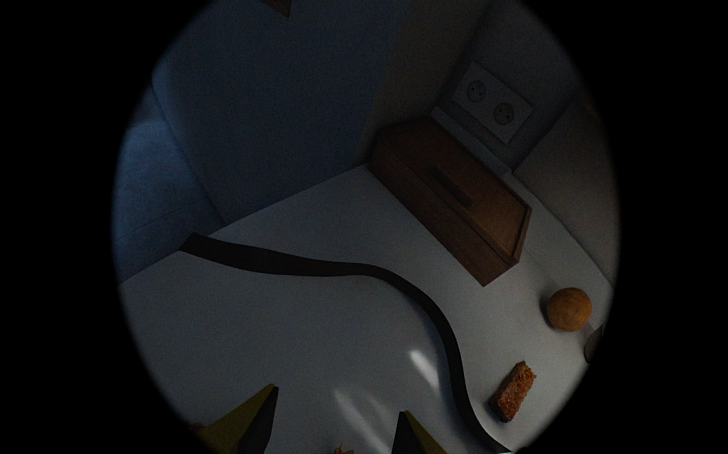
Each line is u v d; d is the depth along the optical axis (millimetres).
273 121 515
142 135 1335
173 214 1146
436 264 351
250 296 229
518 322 344
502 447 203
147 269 201
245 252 246
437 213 363
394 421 210
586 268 394
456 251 366
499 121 437
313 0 316
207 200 1274
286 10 355
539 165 405
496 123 438
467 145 491
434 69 390
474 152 487
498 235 330
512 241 336
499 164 461
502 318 336
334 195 356
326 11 310
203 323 199
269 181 646
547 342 342
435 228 376
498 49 388
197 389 168
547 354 327
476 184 395
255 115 560
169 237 1073
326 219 323
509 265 315
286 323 228
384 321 268
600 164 330
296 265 254
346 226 329
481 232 326
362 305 269
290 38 379
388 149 377
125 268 895
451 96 477
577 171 363
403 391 229
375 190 399
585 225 383
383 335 258
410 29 271
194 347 185
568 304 336
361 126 355
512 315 348
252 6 409
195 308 203
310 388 202
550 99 365
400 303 289
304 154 483
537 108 386
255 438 51
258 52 454
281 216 299
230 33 499
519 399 250
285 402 189
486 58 408
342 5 290
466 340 292
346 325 249
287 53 398
